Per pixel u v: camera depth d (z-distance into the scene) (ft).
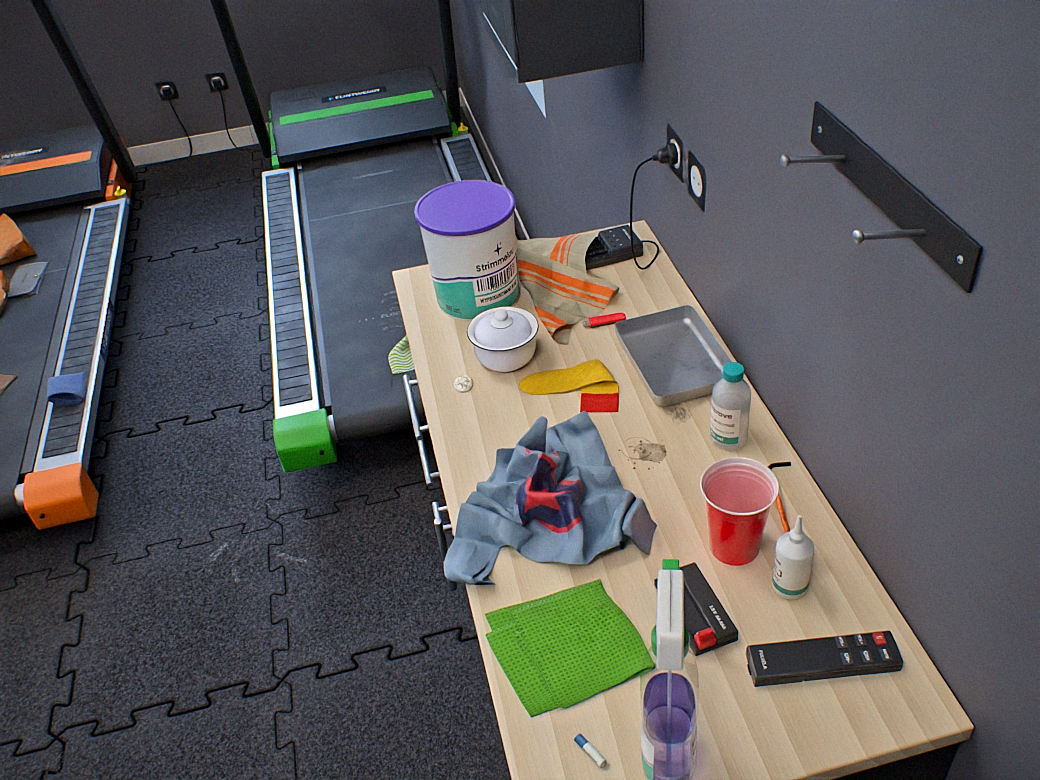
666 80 5.170
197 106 13.605
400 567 7.938
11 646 7.654
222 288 11.298
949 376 3.103
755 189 4.314
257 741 6.853
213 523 8.481
